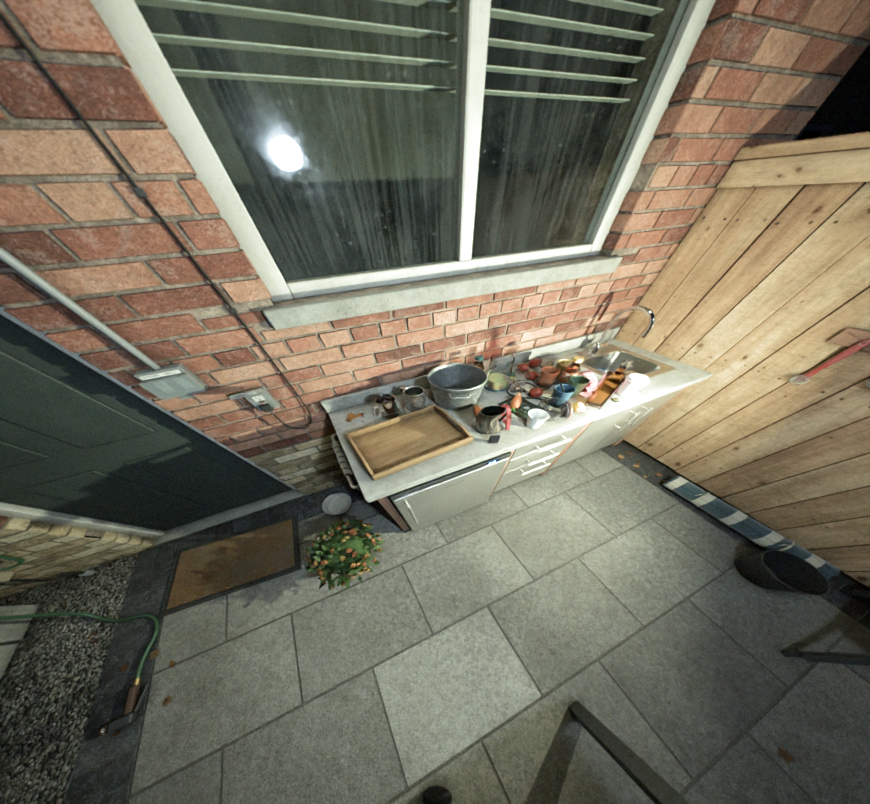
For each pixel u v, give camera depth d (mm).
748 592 1262
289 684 1087
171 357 771
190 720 1022
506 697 1032
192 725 1012
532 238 1701
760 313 1109
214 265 642
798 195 906
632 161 892
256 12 490
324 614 1267
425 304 932
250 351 853
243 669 1129
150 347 729
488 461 1012
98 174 480
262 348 844
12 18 358
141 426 986
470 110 641
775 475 1323
